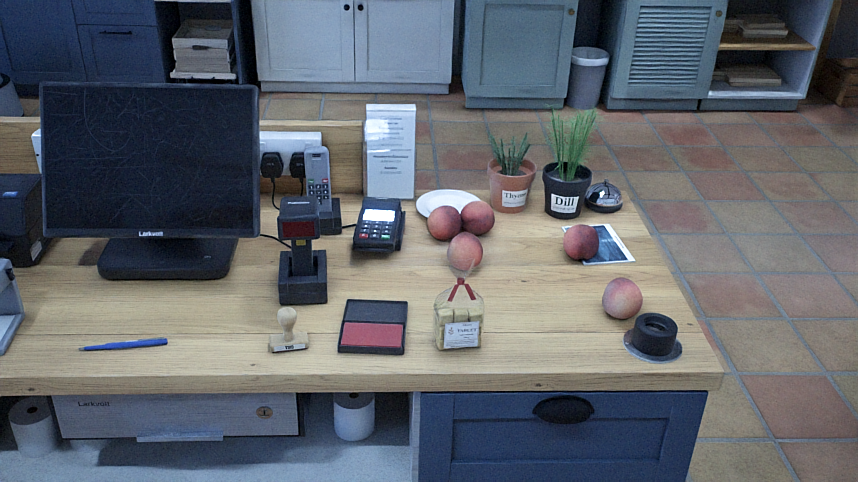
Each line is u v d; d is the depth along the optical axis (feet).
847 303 10.227
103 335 4.513
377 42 15.331
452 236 5.430
